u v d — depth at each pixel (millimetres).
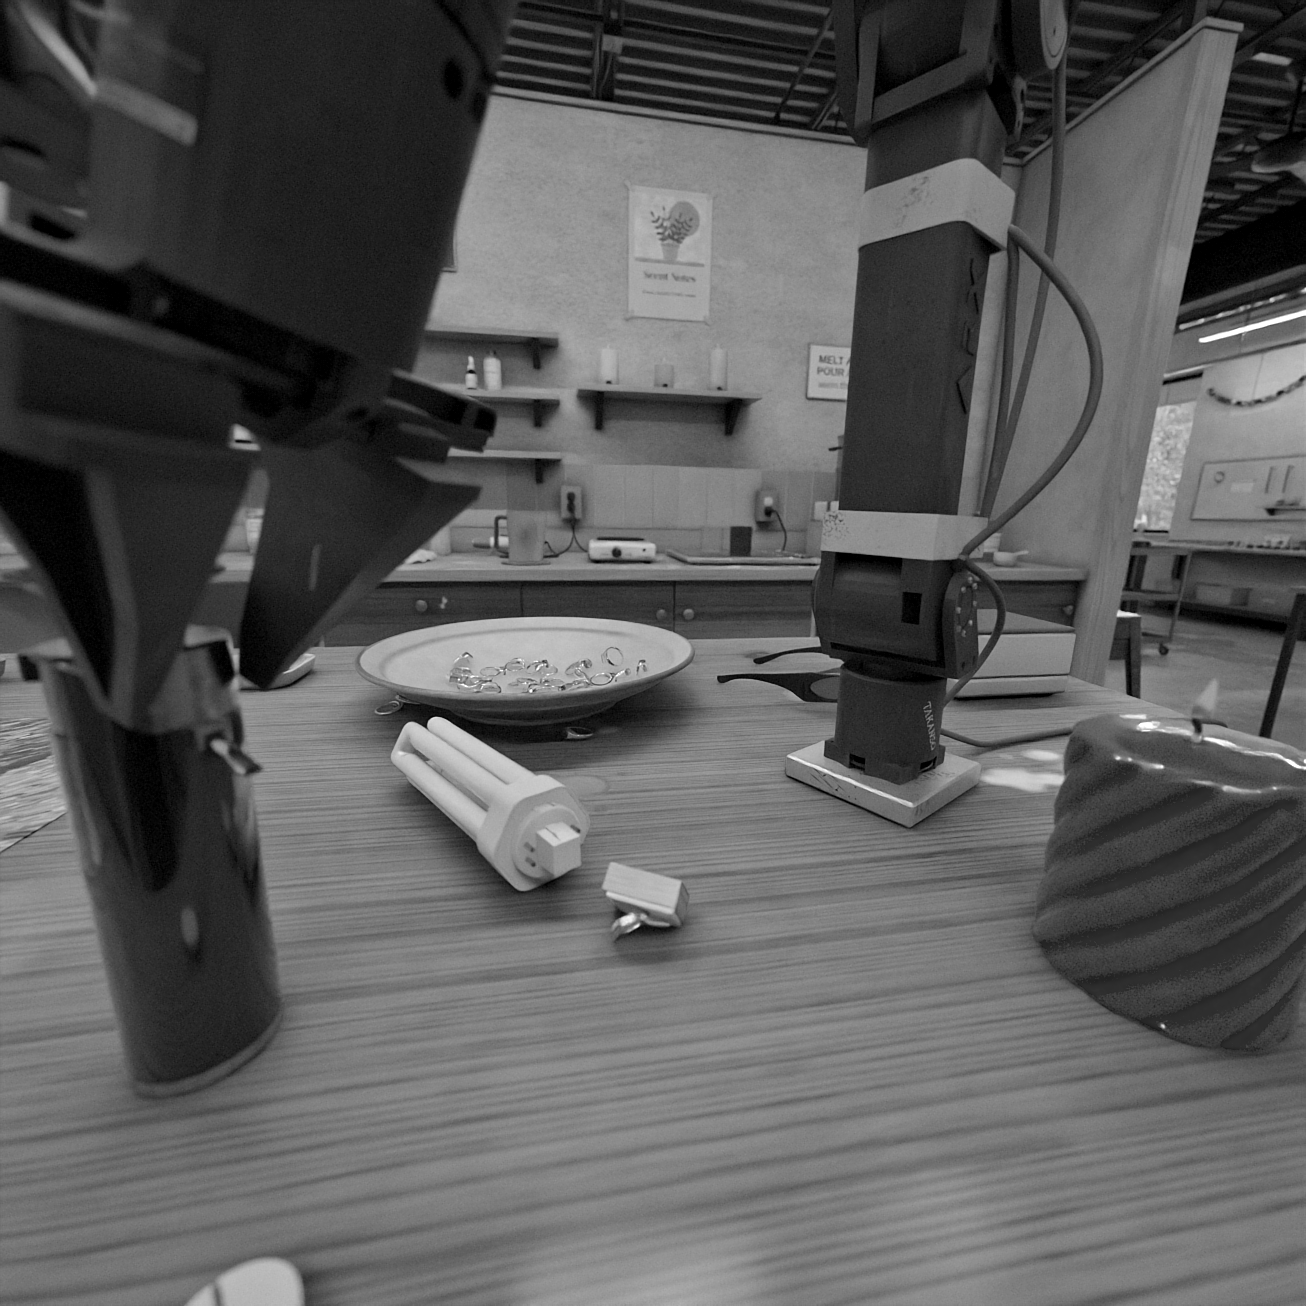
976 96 253
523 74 4012
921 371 280
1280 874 175
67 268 96
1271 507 6128
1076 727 223
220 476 101
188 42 91
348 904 248
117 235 100
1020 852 296
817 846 299
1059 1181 151
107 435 86
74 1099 167
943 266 268
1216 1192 150
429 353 2062
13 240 89
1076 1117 167
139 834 150
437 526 169
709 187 2101
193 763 154
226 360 105
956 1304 127
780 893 261
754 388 2286
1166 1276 133
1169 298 1808
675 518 2341
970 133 256
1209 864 179
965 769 356
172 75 92
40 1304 125
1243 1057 187
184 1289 128
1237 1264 136
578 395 2144
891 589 301
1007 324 296
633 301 2138
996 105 277
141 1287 128
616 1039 187
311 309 108
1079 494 2051
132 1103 166
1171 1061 185
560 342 2129
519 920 241
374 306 116
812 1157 154
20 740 408
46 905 245
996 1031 193
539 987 207
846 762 356
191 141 94
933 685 331
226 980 169
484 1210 142
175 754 151
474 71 112
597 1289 128
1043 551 2212
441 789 295
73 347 81
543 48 3785
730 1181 148
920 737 336
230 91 93
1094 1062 183
